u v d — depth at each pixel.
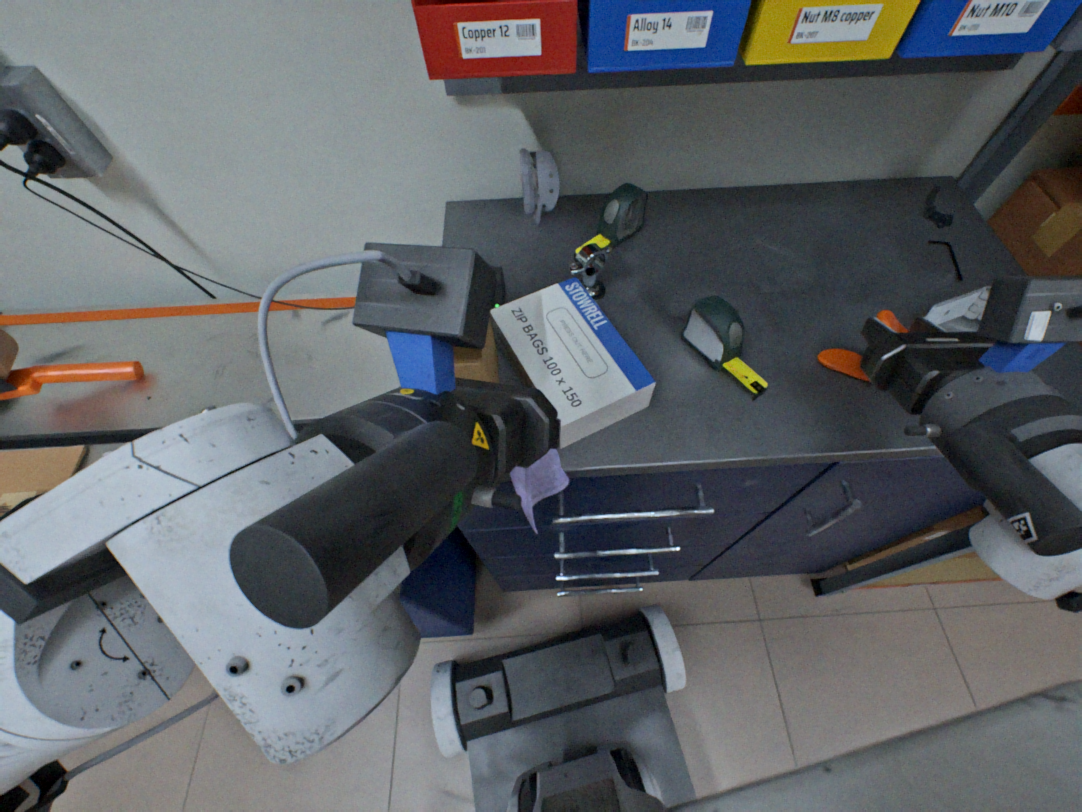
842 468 0.584
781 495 0.670
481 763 1.002
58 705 0.168
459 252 0.236
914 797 0.050
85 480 0.143
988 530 0.357
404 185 0.758
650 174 0.766
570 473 0.546
